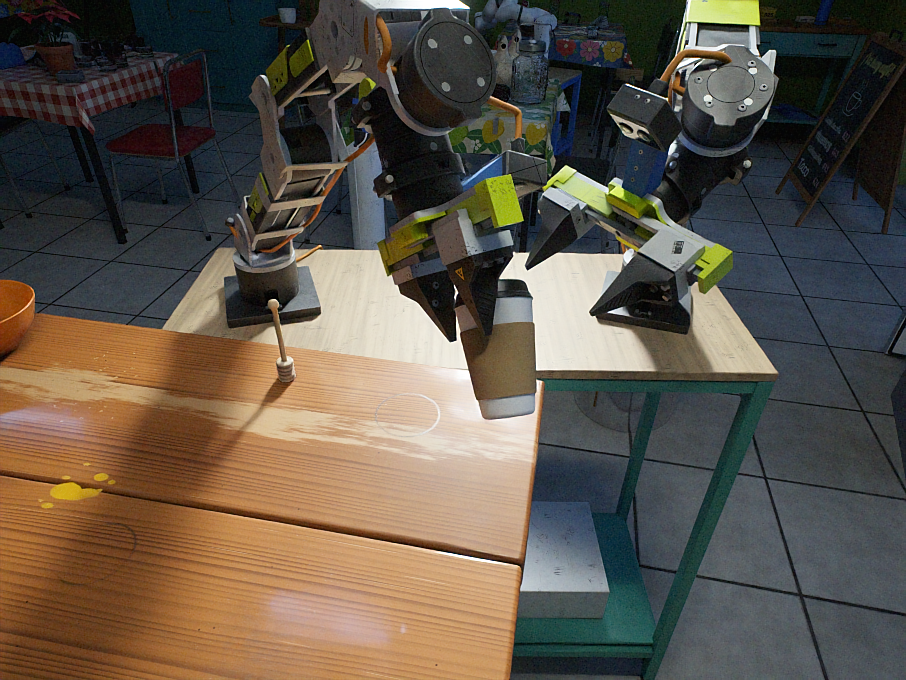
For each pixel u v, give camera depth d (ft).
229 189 12.187
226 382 2.419
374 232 7.891
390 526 1.872
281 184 2.282
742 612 5.035
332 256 3.748
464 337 1.615
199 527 1.858
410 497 1.965
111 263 9.615
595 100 15.986
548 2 14.951
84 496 1.948
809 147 11.752
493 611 1.654
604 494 6.007
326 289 3.425
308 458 2.095
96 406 2.292
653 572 5.314
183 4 15.261
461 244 1.405
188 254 9.915
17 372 2.447
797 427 6.853
